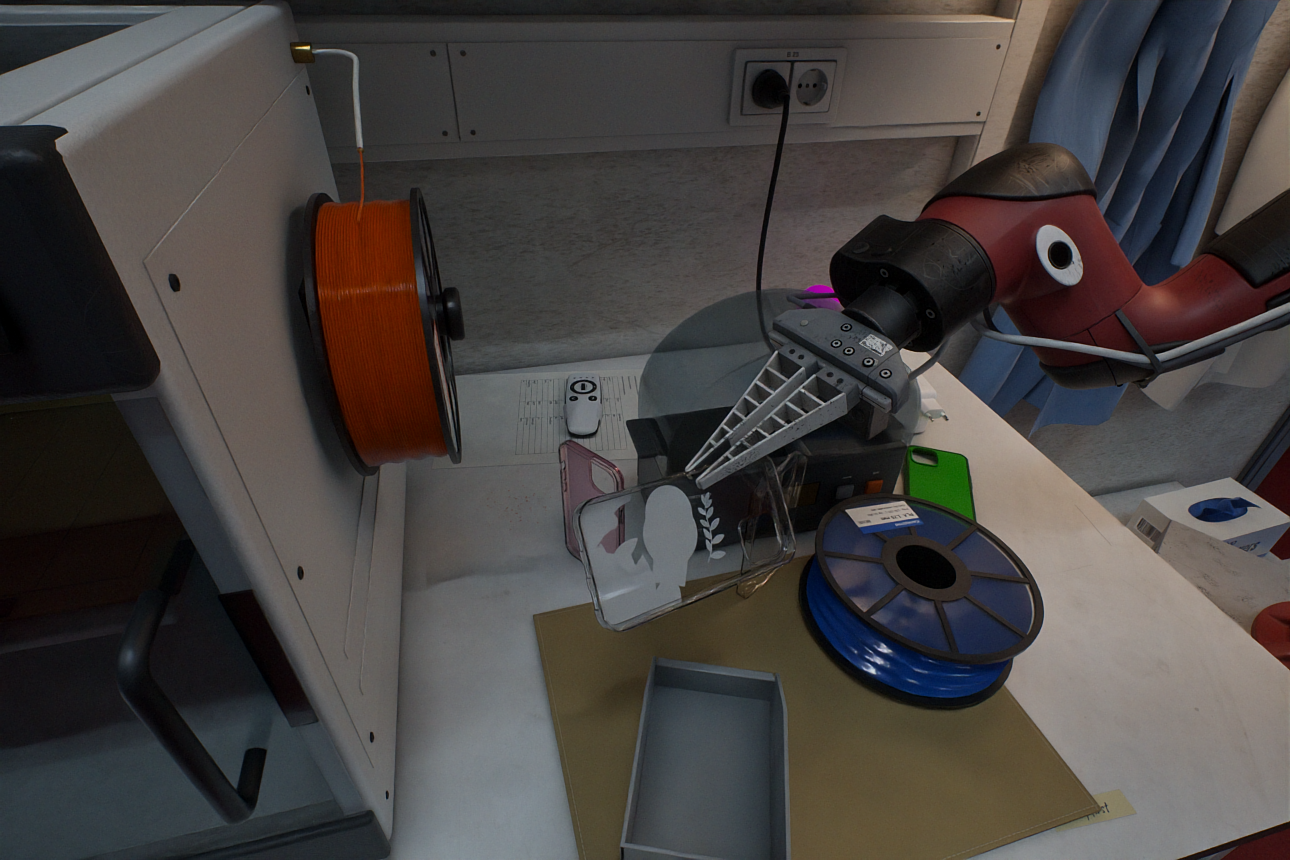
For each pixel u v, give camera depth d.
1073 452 1.488
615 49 0.718
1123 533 0.754
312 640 0.357
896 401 0.435
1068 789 0.522
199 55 0.316
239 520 0.285
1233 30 0.867
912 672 0.557
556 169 0.849
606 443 0.860
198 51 0.320
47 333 0.209
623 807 0.503
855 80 0.803
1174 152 0.975
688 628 0.633
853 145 0.930
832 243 1.015
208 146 0.306
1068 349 0.493
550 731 0.554
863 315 0.461
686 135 0.793
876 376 0.436
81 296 0.206
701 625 0.636
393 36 0.664
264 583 0.306
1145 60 0.884
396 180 0.809
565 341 0.999
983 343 1.145
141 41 0.335
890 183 0.980
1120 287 0.479
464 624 0.635
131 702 0.260
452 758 0.534
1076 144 0.943
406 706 0.568
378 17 0.684
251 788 0.345
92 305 0.208
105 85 0.250
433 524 0.739
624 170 0.871
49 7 0.437
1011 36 0.820
